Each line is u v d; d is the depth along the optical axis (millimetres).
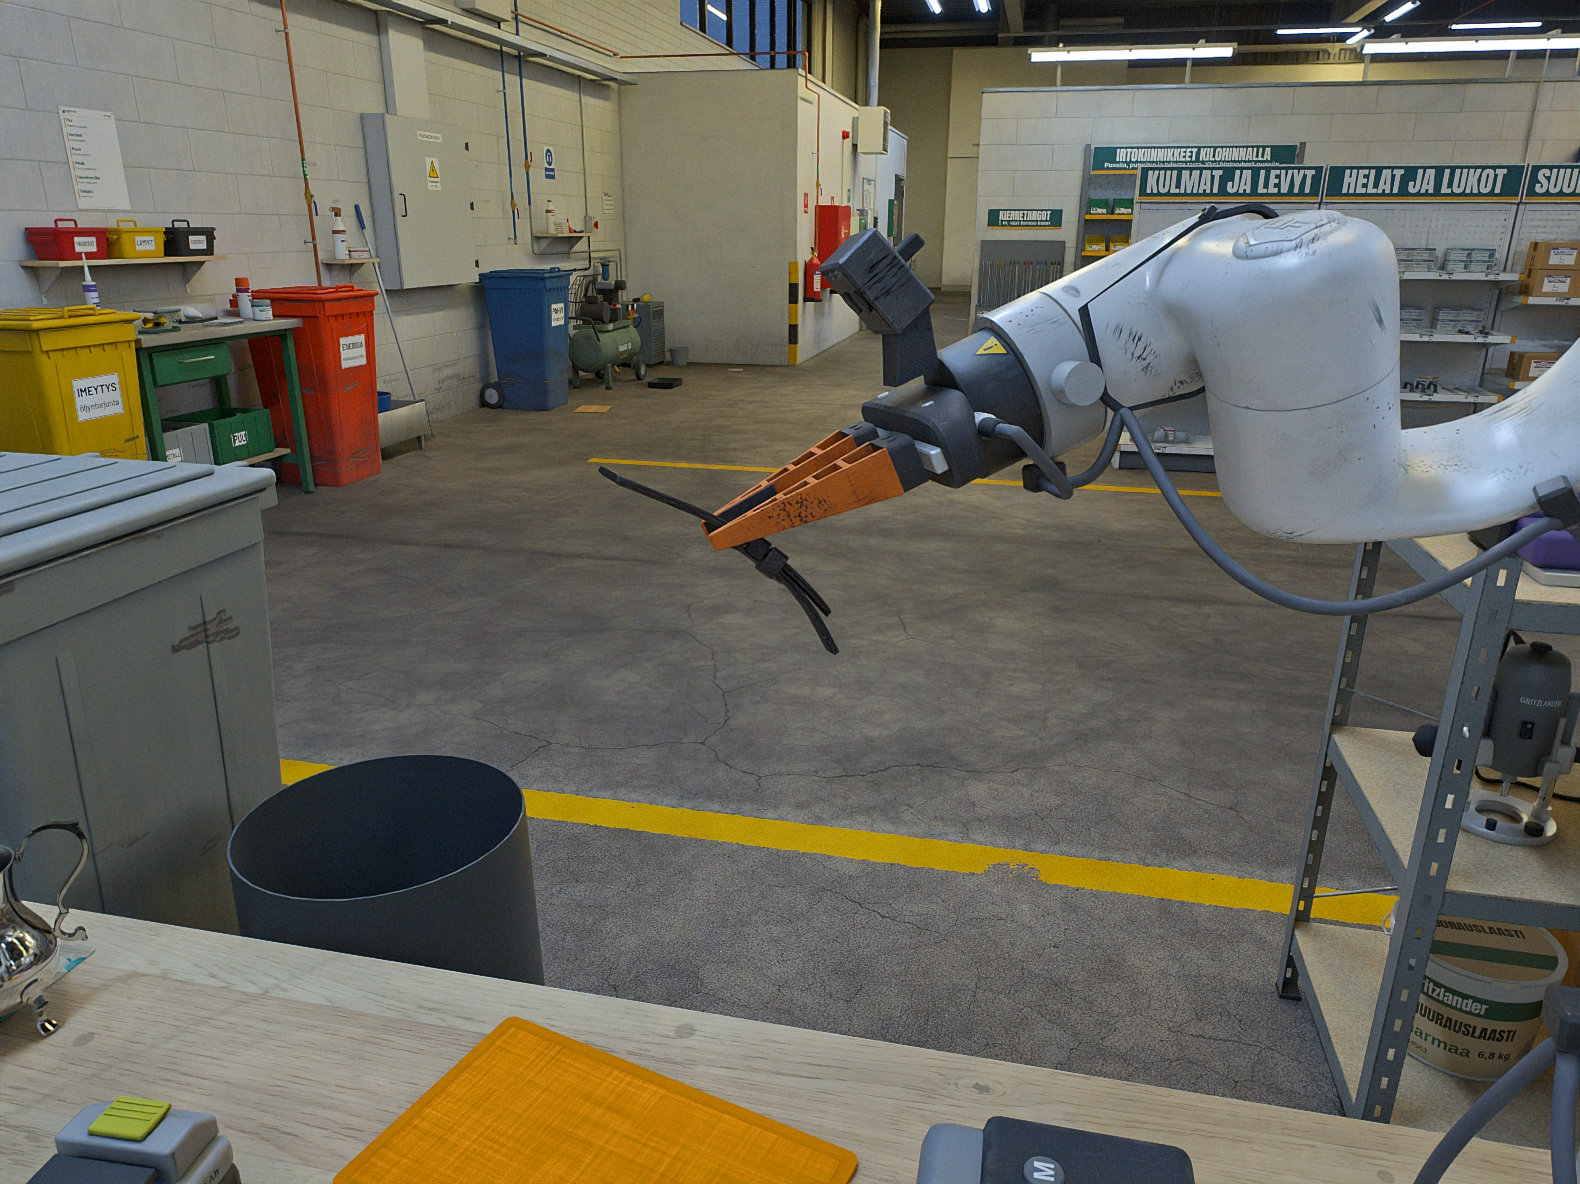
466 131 7873
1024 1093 605
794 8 17441
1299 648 3683
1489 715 1507
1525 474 433
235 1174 522
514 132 8571
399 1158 556
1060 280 498
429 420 7111
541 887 2332
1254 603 4121
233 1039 642
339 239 6395
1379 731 1835
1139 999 2005
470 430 7460
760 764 2869
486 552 4700
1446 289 6089
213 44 5466
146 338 4509
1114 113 8667
